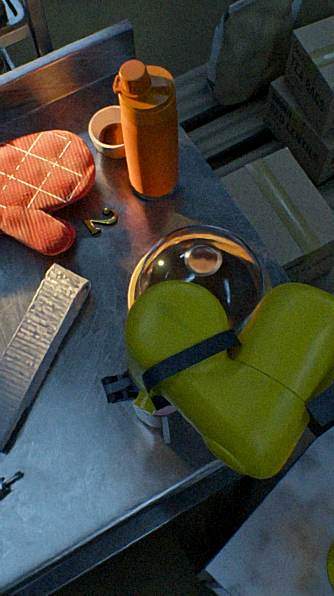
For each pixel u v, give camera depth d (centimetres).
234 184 166.2
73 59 106.3
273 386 47.2
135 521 149.7
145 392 57.9
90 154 102.8
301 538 103.8
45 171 101.3
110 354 95.2
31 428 91.4
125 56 111.9
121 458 89.7
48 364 93.3
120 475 88.9
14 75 103.8
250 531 104.3
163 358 47.7
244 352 49.0
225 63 186.1
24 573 84.6
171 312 48.4
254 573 102.0
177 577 165.6
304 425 48.8
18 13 112.1
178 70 223.9
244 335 50.3
